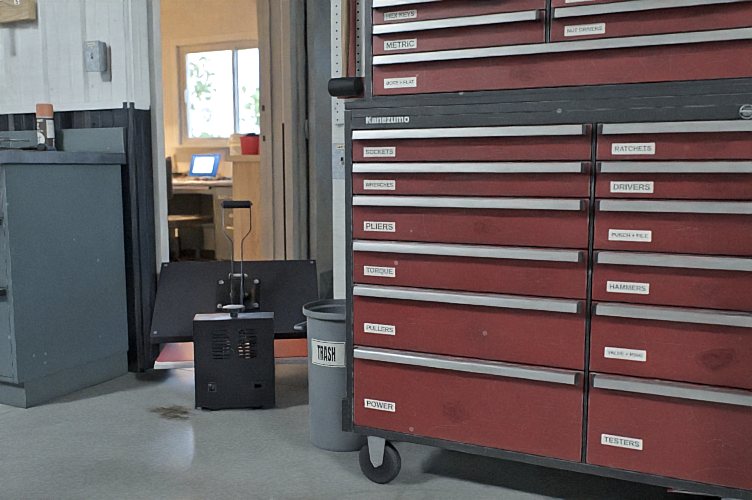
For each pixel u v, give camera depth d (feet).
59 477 6.519
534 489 6.258
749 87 4.679
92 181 9.078
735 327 4.863
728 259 4.765
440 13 5.627
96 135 9.639
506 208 5.449
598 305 5.153
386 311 5.973
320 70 12.978
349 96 7.617
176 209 20.741
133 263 9.674
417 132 5.593
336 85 7.408
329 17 13.162
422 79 5.747
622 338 5.186
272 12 12.496
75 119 9.942
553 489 6.258
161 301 9.089
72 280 8.873
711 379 4.962
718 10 4.809
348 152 5.968
